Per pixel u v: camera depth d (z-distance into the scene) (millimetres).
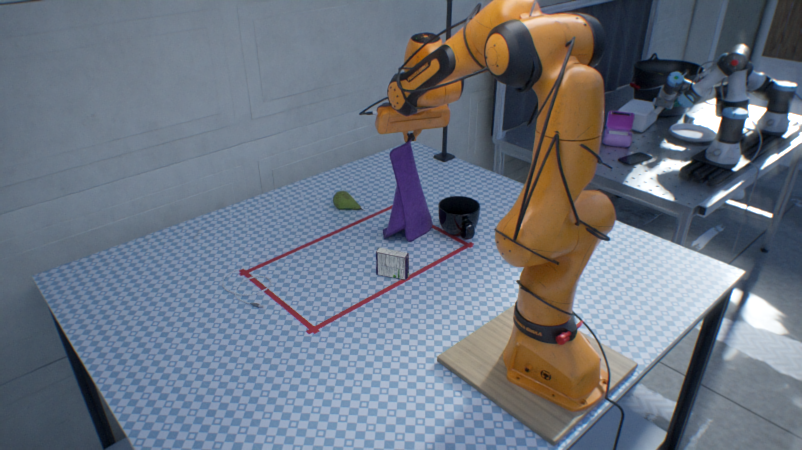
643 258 1619
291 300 1479
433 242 1710
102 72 1605
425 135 2582
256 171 2066
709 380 2429
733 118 2282
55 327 1782
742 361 2523
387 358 1290
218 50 1805
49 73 1520
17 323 1700
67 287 1543
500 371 1229
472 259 1629
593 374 1151
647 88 2942
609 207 1091
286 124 2078
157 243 1731
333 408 1167
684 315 1402
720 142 2349
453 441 1093
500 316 1387
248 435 1113
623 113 2668
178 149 1841
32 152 1563
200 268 1612
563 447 1077
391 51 2272
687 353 2571
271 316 1424
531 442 1088
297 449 1083
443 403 1174
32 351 1763
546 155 962
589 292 1487
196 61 1769
